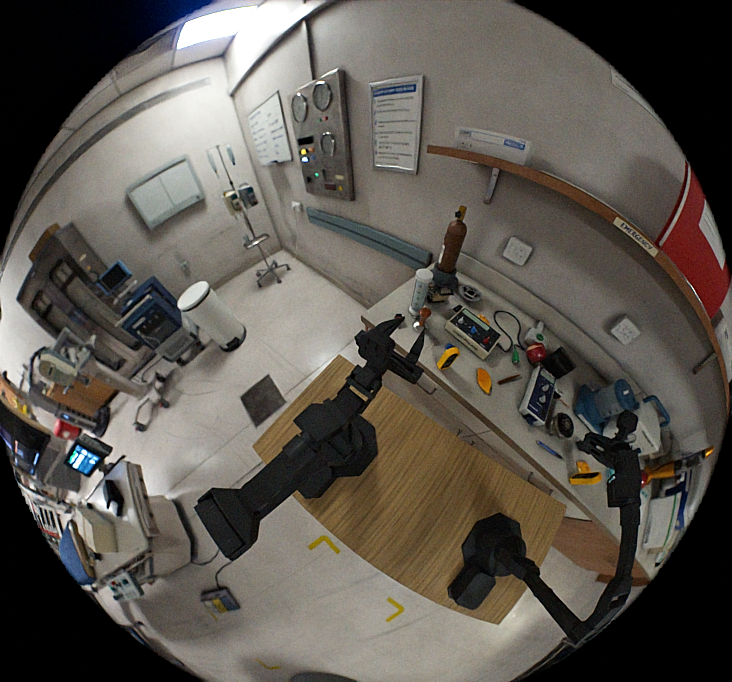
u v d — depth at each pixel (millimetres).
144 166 833
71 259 531
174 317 1389
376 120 592
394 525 404
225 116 1052
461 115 388
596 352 497
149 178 932
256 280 2424
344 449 413
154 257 1510
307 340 1791
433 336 670
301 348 1744
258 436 1308
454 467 479
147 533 326
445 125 453
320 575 759
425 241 936
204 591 535
